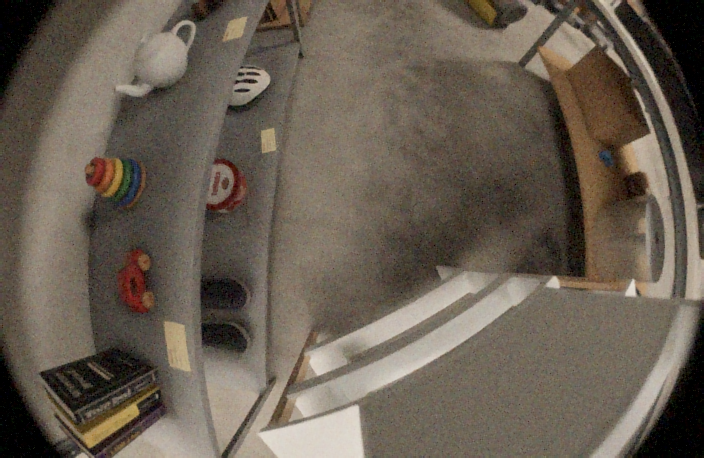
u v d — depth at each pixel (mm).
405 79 1015
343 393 417
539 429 101
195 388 329
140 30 372
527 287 383
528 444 95
